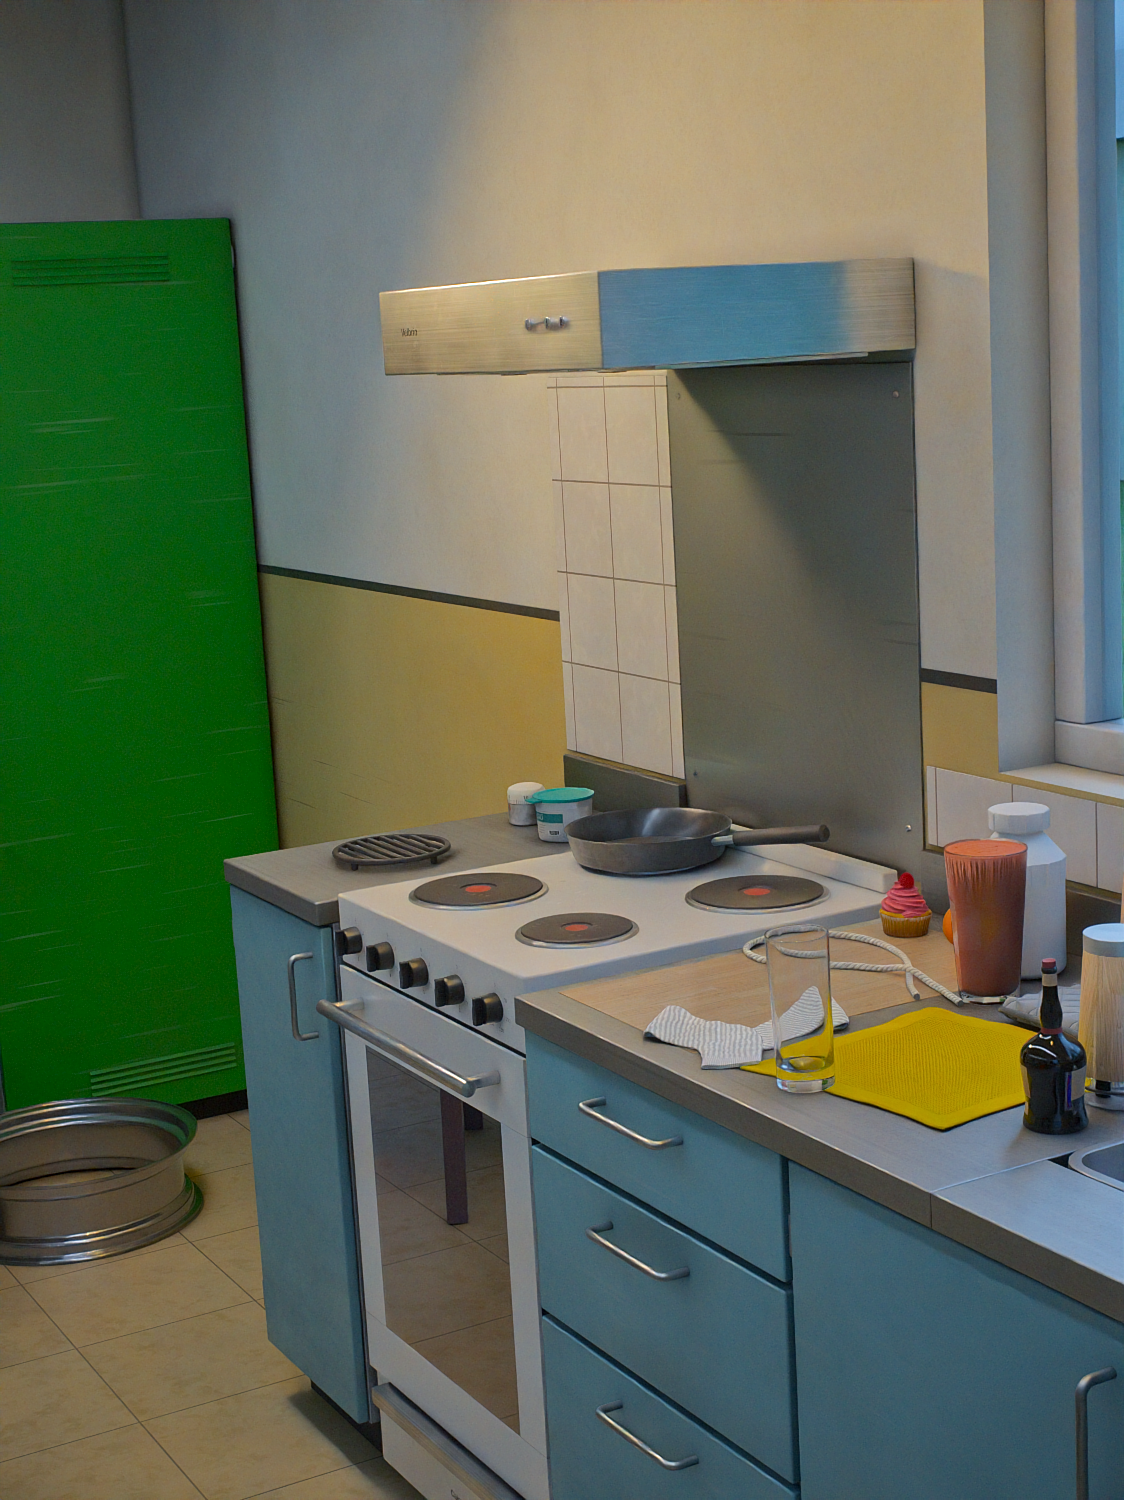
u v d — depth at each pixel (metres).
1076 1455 1.845
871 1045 2.434
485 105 3.758
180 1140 4.572
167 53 4.971
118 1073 4.890
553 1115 2.665
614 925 2.918
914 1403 2.102
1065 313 2.757
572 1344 2.704
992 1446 2.006
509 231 3.746
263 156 4.590
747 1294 2.336
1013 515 2.800
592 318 2.654
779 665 3.225
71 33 5.133
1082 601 2.803
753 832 3.154
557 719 3.830
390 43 4.029
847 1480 2.220
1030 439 2.798
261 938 3.434
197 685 4.862
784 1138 2.223
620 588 3.584
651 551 3.487
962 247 2.768
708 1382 2.432
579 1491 2.742
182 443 4.775
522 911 3.047
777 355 2.766
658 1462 2.475
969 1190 2.024
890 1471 2.152
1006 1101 2.236
